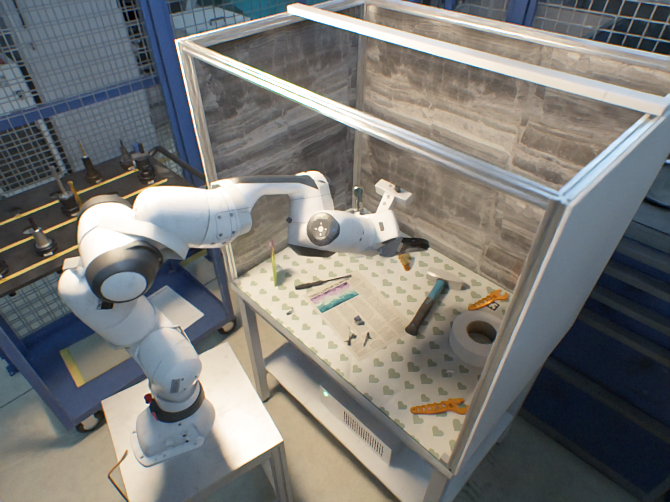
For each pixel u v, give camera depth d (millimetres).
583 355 1494
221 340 2161
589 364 1495
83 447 1781
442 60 1205
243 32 1053
